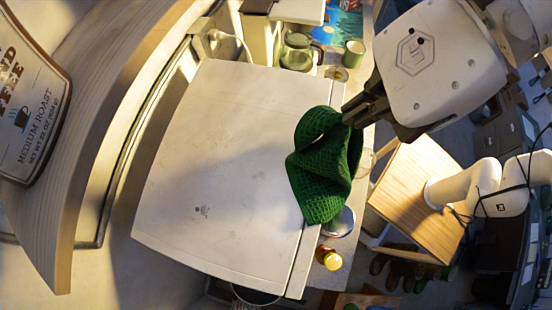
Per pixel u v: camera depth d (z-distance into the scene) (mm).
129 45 133
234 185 375
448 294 1148
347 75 635
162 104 482
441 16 101
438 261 579
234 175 381
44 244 76
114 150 350
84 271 260
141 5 158
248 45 602
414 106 132
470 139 1655
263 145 400
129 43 134
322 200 357
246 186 374
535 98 935
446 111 115
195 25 482
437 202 592
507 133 1097
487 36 70
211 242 339
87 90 119
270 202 363
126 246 414
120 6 165
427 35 116
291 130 410
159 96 461
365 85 201
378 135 1679
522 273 510
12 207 82
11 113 54
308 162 331
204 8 509
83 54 138
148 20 144
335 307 877
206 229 347
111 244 357
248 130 411
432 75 115
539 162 199
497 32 71
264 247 337
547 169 171
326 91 440
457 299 1109
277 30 659
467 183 448
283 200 364
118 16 156
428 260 648
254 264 326
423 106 124
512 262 519
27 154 76
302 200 359
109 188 339
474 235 1315
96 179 309
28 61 62
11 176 65
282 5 496
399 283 1252
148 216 353
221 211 359
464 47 89
